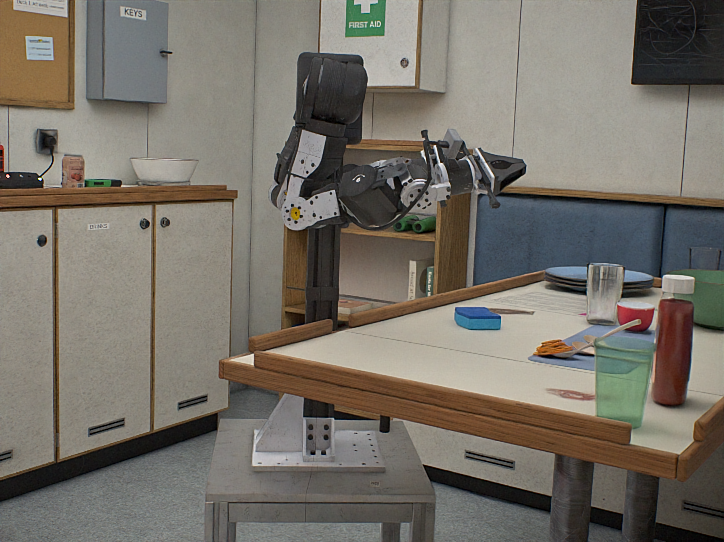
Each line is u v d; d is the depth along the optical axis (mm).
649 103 3050
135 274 3013
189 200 3202
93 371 2909
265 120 3936
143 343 3074
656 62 2944
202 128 3721
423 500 1658
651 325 1898
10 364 2651
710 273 2020
